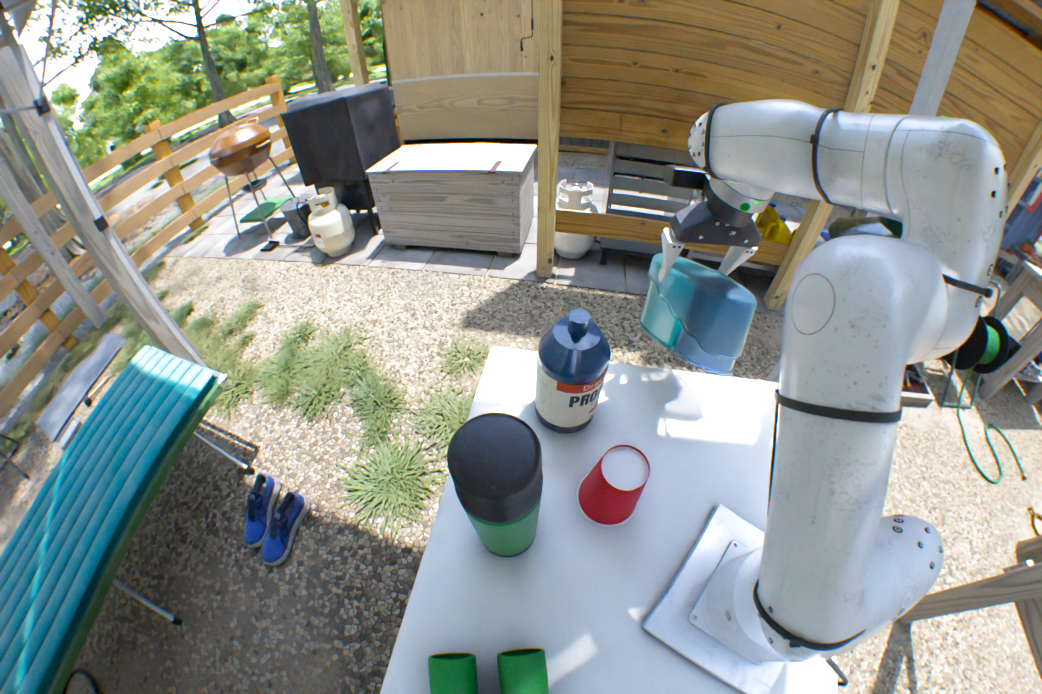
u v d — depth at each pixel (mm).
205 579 830
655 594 350
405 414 1402
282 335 1745
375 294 1969
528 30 2983
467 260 2173
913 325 103
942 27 155
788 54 951
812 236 1414
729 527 387
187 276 2303
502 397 578
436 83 3577
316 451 1268
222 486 1115
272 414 1386
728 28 970
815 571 117
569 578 375
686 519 417
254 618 774
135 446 732
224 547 937
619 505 376
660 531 409
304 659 710
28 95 407
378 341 1704
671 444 502
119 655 501
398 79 3587
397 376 1539
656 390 576
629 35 1112
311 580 907
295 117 1822
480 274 2062
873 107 929
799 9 796
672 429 521
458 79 3509
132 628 598
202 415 913
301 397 1434
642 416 542
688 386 578
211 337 1725
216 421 1338
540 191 1650
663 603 330
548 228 1791
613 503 375
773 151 204
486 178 1817
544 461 495
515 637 325
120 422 788
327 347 1660
